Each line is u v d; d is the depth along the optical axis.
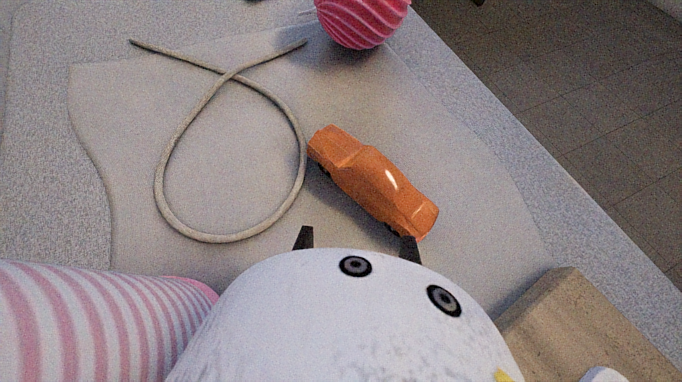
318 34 0.232
